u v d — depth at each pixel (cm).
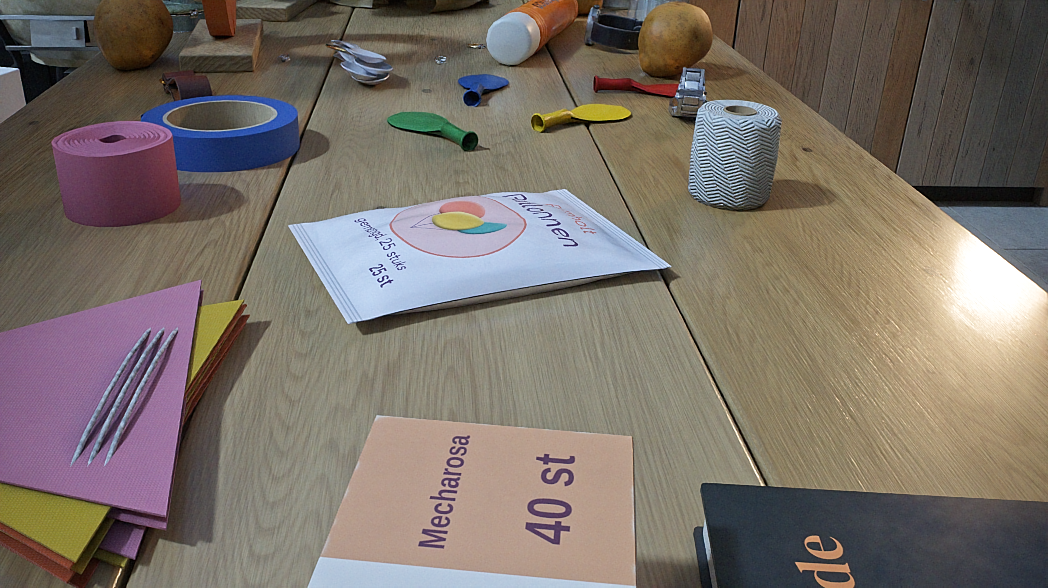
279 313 47.6
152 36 88.8
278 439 38.1
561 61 100.3
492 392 41.8
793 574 29.1
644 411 41.0
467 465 26.3
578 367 44.0
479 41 107.8
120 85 85.3
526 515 24.5
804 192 66.7
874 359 45.8
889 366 45.2
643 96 88.7
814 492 32.8
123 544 31.6
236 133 65.7
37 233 55.3
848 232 60.4
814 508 32.0
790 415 41.1
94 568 31.0
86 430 35.1
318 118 78.2
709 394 42.4
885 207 64.7
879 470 37.8
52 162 66.3
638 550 33.1
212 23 92.7
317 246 53.2
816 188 67.6
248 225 57.5
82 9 217.2
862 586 28.8
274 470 36.3
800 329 48.3
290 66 93.9
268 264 52.7
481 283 48.7
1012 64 266.7
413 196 63.0
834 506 32.2
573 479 25.9
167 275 51.0
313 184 64.3
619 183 67.3
